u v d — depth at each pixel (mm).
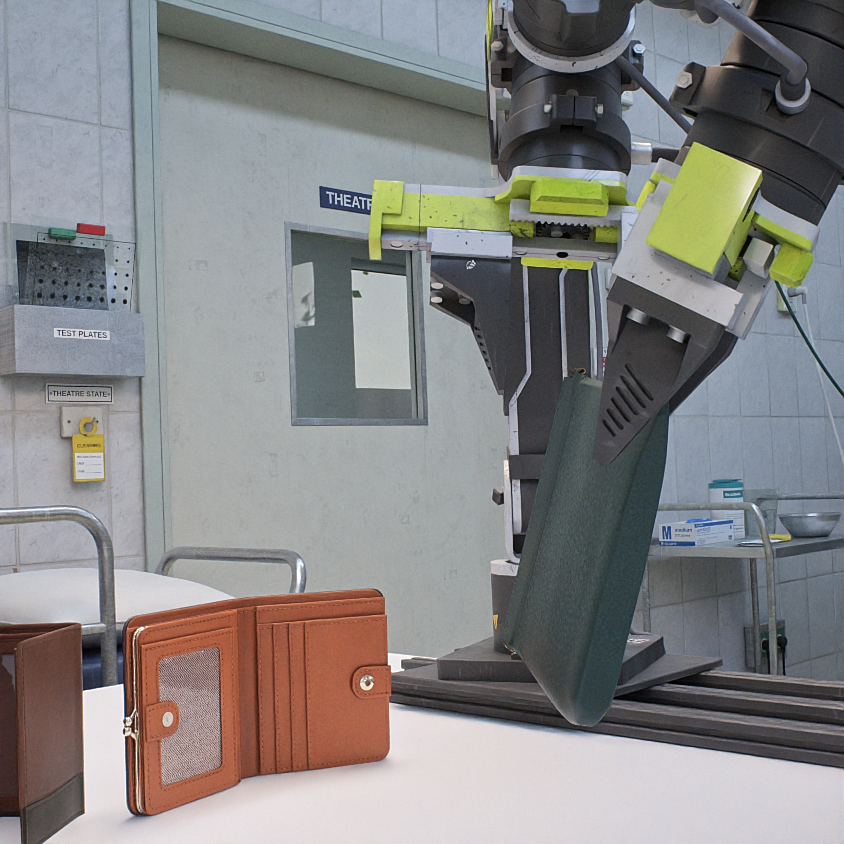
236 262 2890
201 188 2832
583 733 805
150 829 620
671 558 3796
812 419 4484
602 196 549
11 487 2294
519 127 574
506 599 900
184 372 2770
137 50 2530
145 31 2546
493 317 546
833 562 4535
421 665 1013
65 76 2422
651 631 3699
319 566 3013
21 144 2348
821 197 409
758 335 4247
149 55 2550
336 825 615
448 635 3314
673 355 391
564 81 577
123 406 2473
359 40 2976
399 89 3245
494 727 836
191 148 2818
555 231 568
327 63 3016
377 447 3172
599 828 591
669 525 3596
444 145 3417
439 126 3408
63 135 2413
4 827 632
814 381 4512
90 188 2449
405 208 572
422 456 3285
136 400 2495
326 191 3097
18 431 2310
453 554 3346
